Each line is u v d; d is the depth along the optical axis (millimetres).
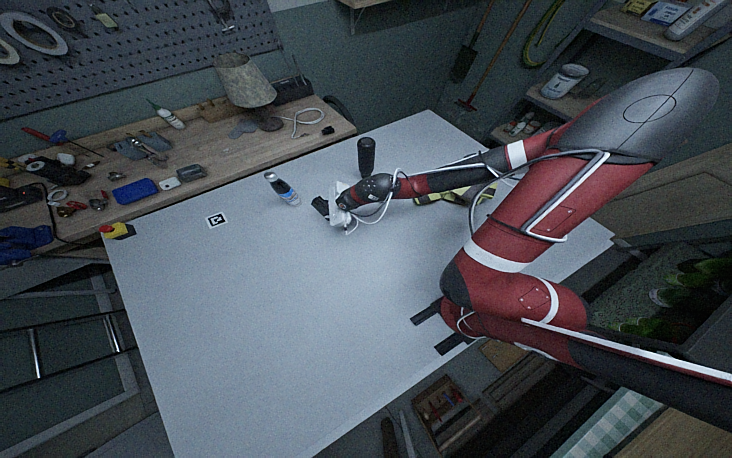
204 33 857
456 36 1528
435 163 1001
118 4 696
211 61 948
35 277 1019
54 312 1228
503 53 1458
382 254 800
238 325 690
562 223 255
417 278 761
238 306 716
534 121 1556
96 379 1172
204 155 1017
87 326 1307
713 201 1126
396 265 782
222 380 625
